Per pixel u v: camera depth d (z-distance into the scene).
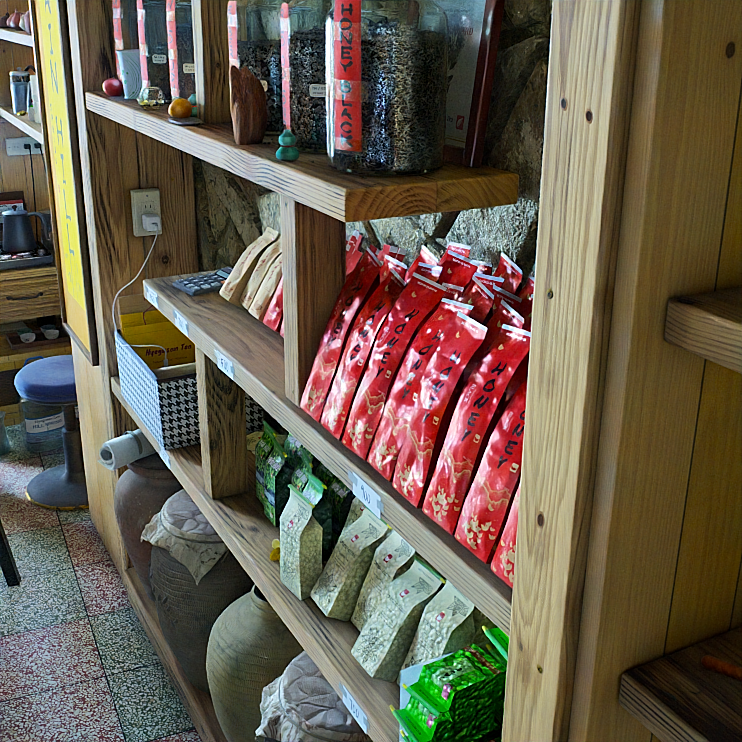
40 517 3.532
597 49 0.792
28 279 3.977
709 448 0.935
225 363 1.843
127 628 2.921
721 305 0.821
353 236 1.879
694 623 1.016
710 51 0.778
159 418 2.327
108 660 2.780
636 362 0.851
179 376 2.304
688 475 0.934
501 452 1.141
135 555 2.742
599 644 0.953
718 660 0.964
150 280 2.286
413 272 1.557
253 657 2.007
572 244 0.861
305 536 1.738
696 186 0.818
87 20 2.468
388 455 1.336
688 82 0.778
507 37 1.440
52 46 2.748
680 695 0.945
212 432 2.072
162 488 2.682
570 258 0.866
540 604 0.997
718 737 0.891
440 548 1.210
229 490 2.138
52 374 3.529
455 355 1.245
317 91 1.512
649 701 0.945
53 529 3.454
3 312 3.975
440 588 1.673
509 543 1.099
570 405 0.901
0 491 3.712
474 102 1.421
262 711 1.834
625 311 0.838
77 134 2.668
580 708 0.991
